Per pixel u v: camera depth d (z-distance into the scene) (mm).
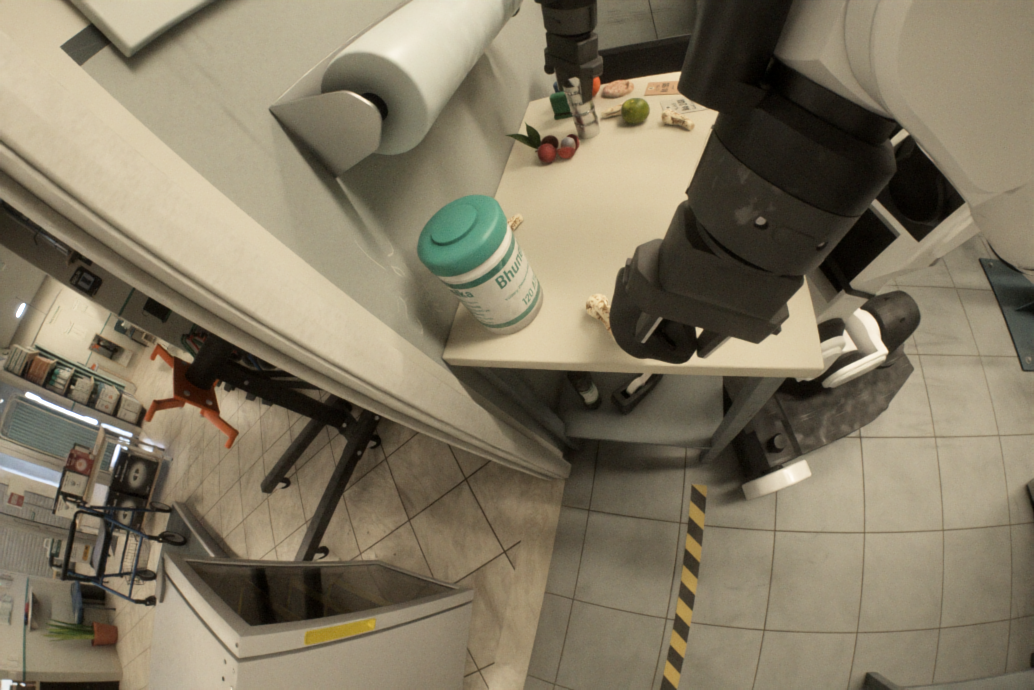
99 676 1372
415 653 743
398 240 419
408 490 1361
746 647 688
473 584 1086
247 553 1574
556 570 1012
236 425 2169
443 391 493
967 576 447
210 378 942
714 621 761
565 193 566
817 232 117
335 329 324
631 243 464
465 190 554
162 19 127
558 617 937
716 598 791
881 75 54
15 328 2824
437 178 483
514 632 959
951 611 433
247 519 1691
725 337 237
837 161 90
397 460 1450
